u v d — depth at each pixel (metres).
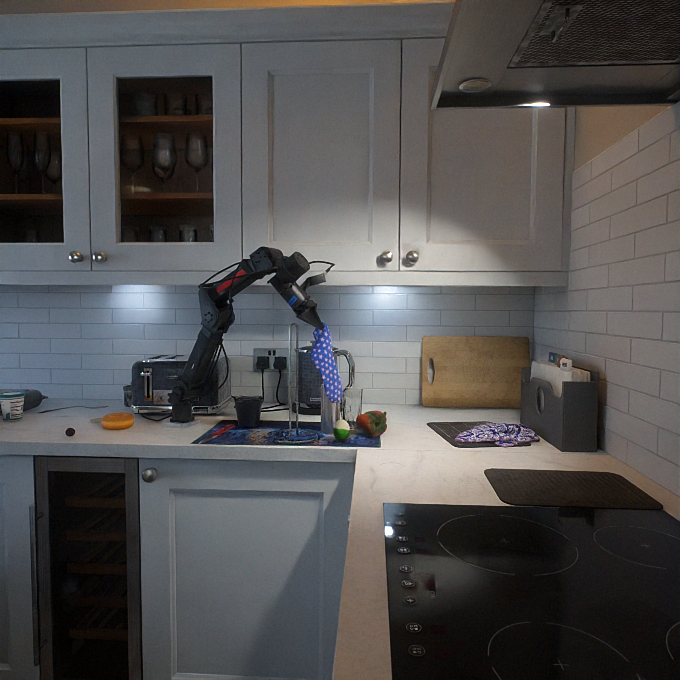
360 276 1.649
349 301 1.989
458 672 0.518
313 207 1.651
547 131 1.585
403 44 1.597
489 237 1.622
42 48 1.675
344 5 1.548
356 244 1.640
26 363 2.082
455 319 1.968
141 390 1.758
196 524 1.432
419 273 1.637
